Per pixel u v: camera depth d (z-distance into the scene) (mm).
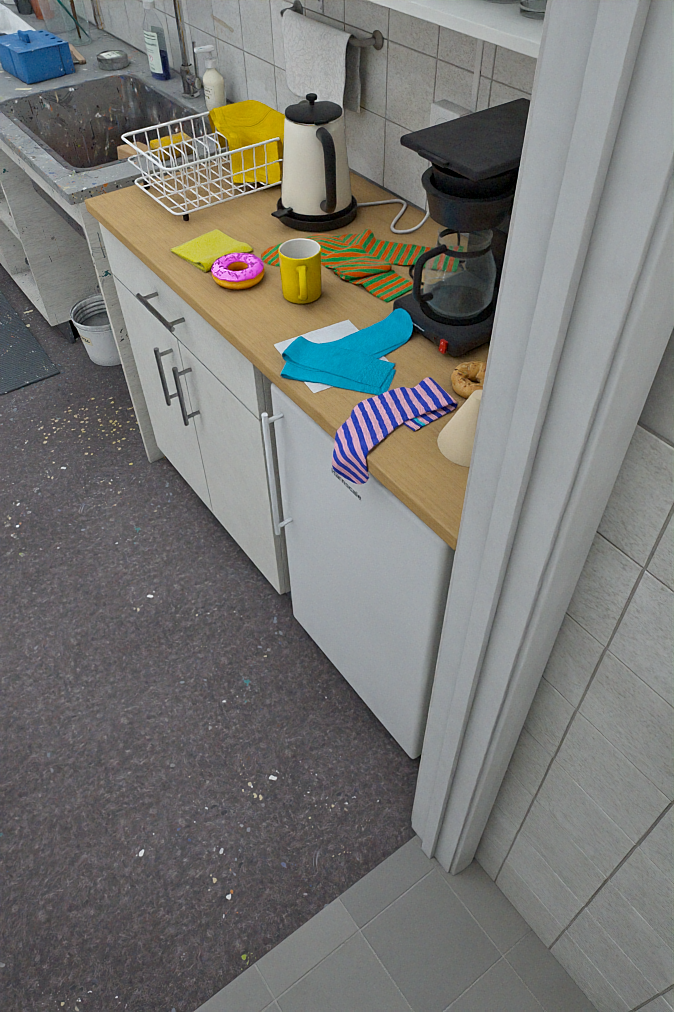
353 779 1701
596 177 508
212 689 1863
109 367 2783
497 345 686
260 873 1568
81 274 2740
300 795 1678
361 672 1697
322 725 1793
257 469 1631
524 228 596
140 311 1827
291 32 1659
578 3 475
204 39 2113
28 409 2623
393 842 1606
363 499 1272
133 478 2379
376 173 1746
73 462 2435
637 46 454
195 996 1420
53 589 2084
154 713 1821
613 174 509
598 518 751
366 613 1503
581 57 490
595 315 576
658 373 641
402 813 1647
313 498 1461
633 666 842
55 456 2456
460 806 1313
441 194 1131
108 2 2517
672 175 481
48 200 2226
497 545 815
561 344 614
